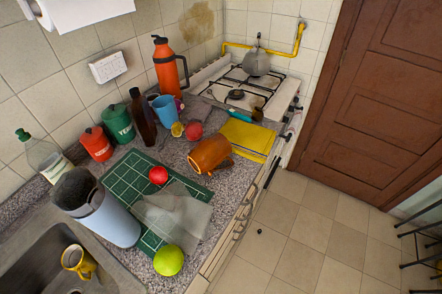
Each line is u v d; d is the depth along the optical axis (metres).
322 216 1.350
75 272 0.512
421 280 0.955
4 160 0.408
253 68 0.950
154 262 0.354
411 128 0.857
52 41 0.412
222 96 0.941
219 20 1.026
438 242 0.992
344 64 0.870
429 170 0.917
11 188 0.443
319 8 0.761
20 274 0.395
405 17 0.597
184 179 0.558
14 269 0.379
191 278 0.380
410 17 0.587
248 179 0.555
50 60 0.427
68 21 0.310
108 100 0.652
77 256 0.521
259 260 1.170
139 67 0.712
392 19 0.629
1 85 0.350
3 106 0.369
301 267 1.118
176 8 0.729
